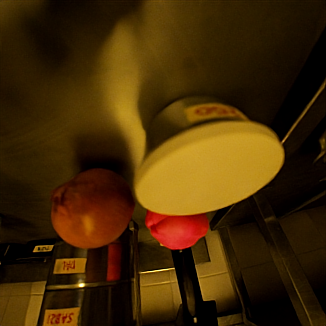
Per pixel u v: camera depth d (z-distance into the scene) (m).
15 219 0.233
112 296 0.157
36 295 0.440
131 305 0.173
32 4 0.052
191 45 0.074
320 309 0.155
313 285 0.400
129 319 0.160
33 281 0.436
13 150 0.113
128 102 0.097
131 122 0.111
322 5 0.062
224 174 0.084
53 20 0.058
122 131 0.117
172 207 0.115
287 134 0.145
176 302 0.415
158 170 0.073
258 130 0.063
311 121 0.131
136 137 0.124
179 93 0.097
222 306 0.398
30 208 0.205
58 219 0.102
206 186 0.093
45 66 0.071
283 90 0.101
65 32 0.062
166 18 0.063
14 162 0.125
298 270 0.182
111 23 0.062
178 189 0.091
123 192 0.122
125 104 0.098
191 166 0.073
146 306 0.414
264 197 0.252
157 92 0.094
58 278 0.154
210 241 0.514
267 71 0.089
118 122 0.109
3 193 0.163
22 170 0.135
